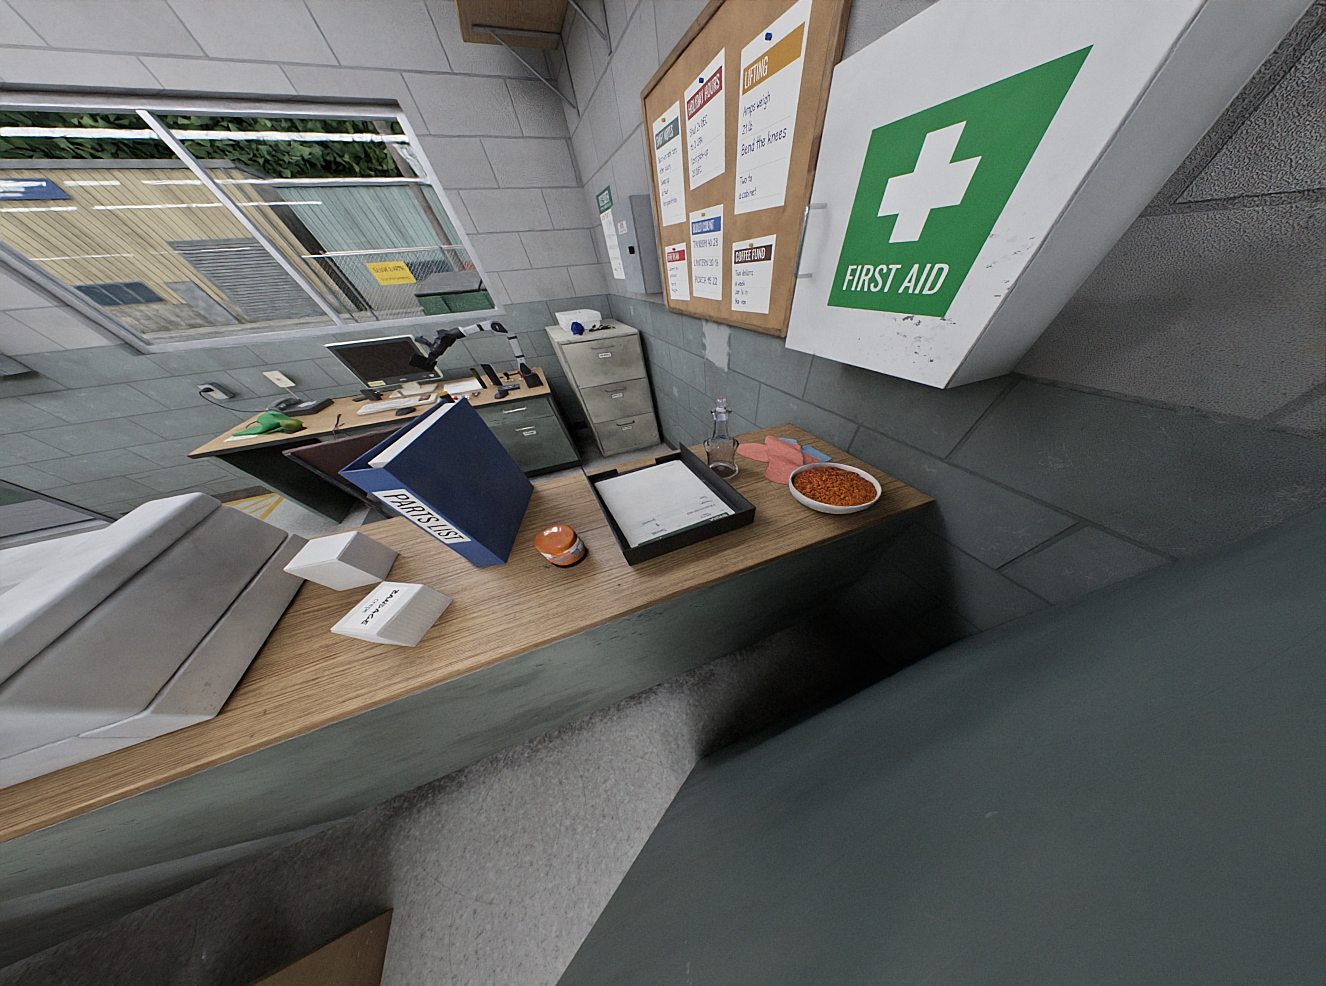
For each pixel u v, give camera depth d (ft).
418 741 1.851
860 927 0.253
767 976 0.250
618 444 7.632
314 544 1.641
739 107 2.089
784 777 0.832
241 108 4.081
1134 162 0.855
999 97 0.899
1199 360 1.021
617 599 1.569
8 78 3.403
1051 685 0.565
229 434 5.107
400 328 6.112
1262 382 0.945
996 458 1.649
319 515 6.038
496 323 5.100
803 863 0.384
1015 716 0.509
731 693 3.438
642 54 2.772
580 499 2.262
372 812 2.852
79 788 1.094
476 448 1.761
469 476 1.641
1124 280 1.083
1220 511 1.105
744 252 2.616
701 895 0.427
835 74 1.224
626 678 2.610
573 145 5.170
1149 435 1.174
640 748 3.101
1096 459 1.324
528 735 2.887
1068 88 0.798
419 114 4.465
